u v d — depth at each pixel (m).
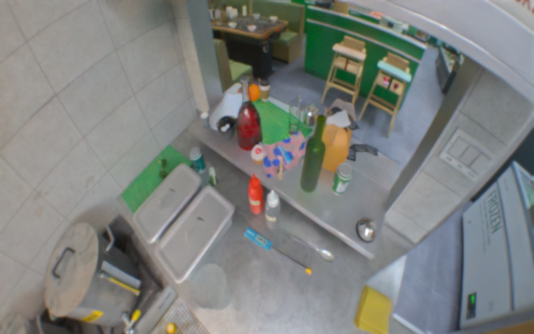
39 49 0.370
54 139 0.524
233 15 2.980
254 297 0.643
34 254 0.528
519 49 0.067
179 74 0.964
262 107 1.083
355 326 0.570
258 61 2.911
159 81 0.877
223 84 2.161
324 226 0.710
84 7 0.448
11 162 0.384
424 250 1.506
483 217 1.243
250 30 2.446
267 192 0.883
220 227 0.682
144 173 0.943
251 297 0.643
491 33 0.079
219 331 0.580
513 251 0.780
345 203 0.737
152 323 0.854
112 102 0.705
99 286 0.555
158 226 0.686
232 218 0.814
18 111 0.369
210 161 0.994
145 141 0.939
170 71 0.908
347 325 0.577
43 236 0.560
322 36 2.662
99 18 0.514
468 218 1.479
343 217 0.704
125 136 0.824
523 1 0.052
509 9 0.063
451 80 2.770
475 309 0.957
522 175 0.934
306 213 0.739
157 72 0.846
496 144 0.303
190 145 1.066
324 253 0.719
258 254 0.729
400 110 2.702
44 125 0.472
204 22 0.814
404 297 1.311
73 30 0.450
